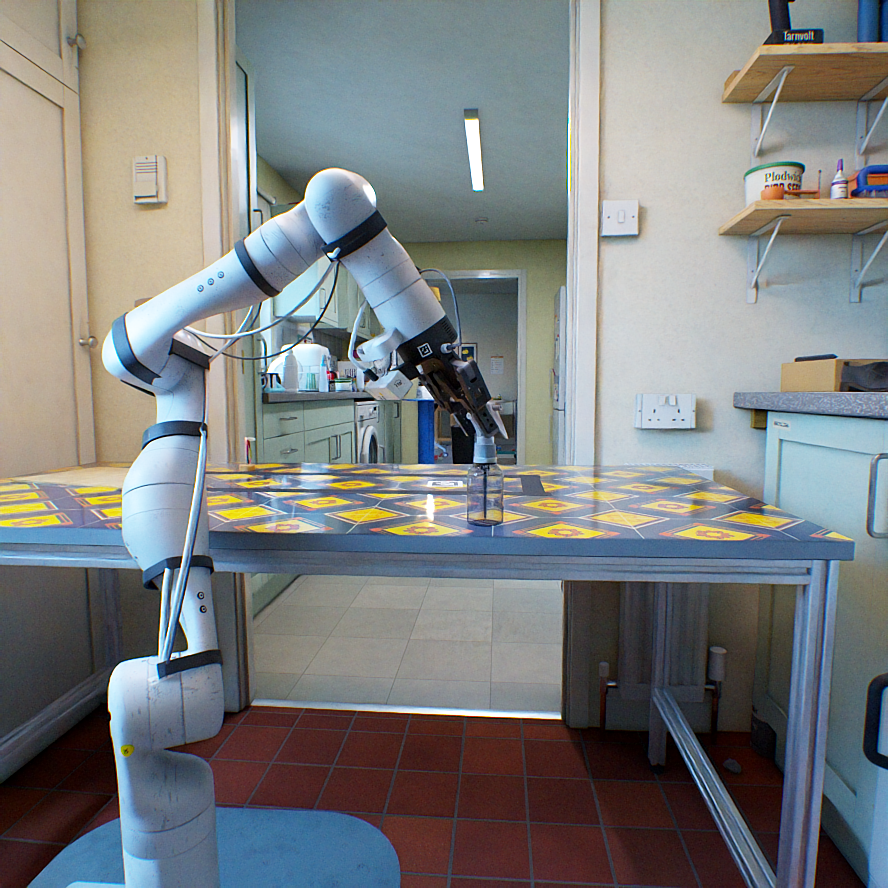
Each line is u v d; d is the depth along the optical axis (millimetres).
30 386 1427
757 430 1514
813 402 1120
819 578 701
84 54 1572
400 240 5885
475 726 1628
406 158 3798
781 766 1411
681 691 1492
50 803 1306
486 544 721
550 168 3975
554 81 2841
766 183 1338
